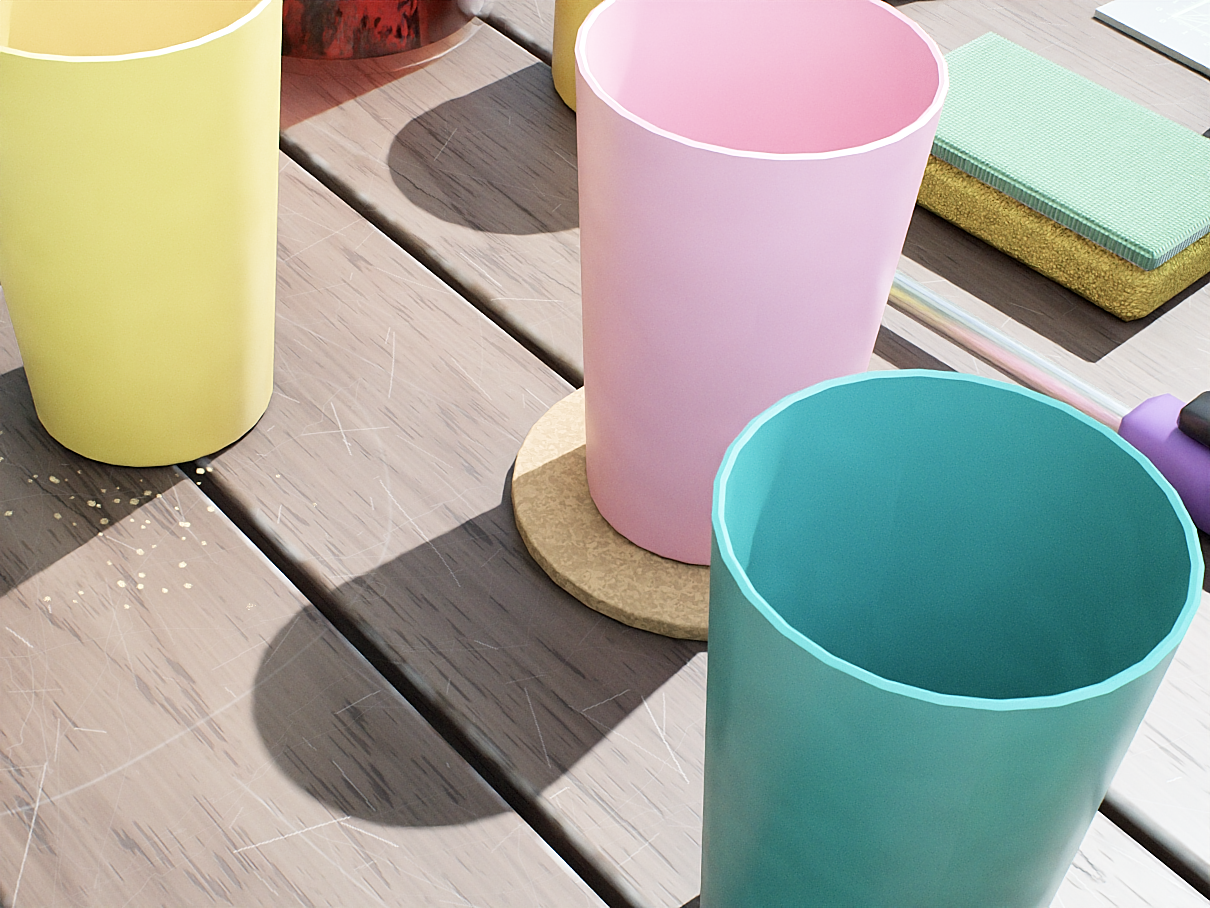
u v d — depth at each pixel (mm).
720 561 309
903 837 312
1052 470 347
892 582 374
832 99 454
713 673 330
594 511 486
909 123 434
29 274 456
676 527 464
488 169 610
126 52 489
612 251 420
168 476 495
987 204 582
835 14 443
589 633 463
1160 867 421
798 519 356
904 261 587
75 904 397
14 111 419
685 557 471
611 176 407
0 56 409
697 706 448
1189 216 562
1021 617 366
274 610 462
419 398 524
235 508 493
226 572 471
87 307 456
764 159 384
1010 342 532
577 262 576
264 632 457
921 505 362
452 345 542
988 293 577
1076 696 289
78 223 438
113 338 463
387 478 500
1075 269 569
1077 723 294
